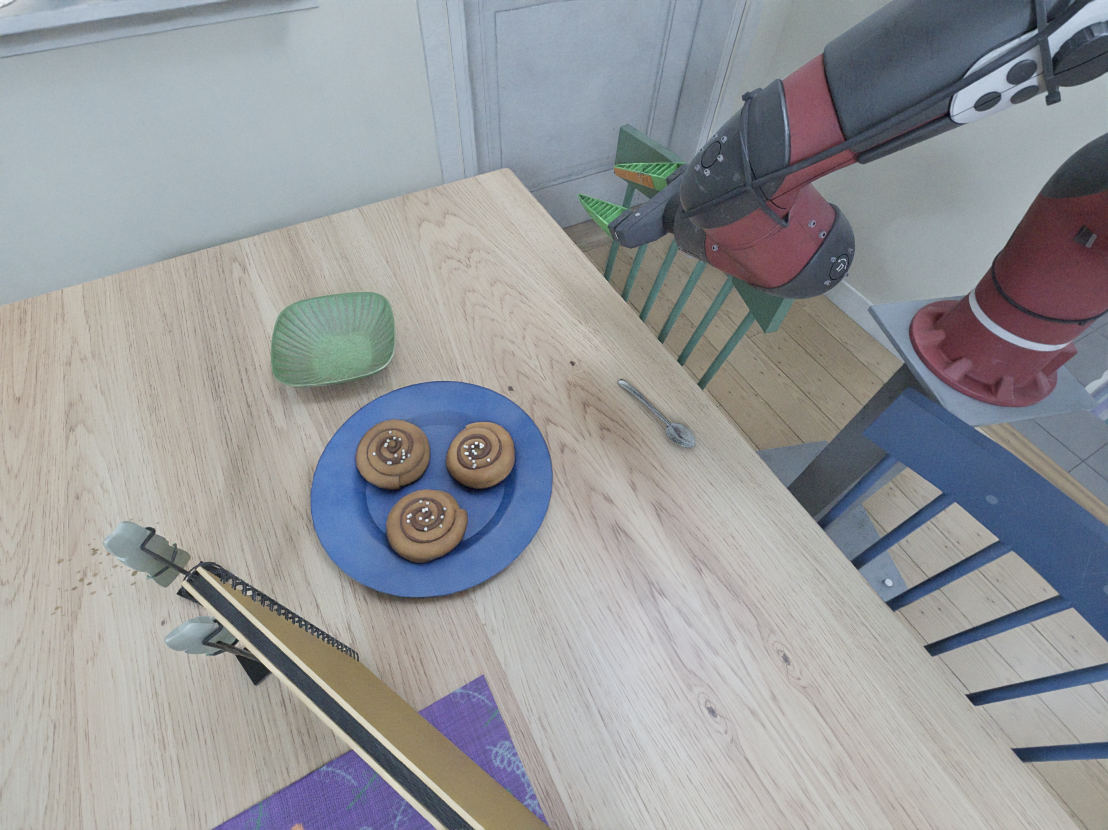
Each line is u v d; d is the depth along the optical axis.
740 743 0.484
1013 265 0.654
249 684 0.497
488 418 0.660
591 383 0.719
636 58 1.678
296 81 1.140
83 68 0.958
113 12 0.843
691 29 1.687
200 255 0.839
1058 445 1.580
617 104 1.774
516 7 1.397
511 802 0.391
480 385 0.710
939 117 0.307
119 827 0.433
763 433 1.567
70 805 0.440
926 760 0.481
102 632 0.518
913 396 0.545
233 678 0.500
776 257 0.439
